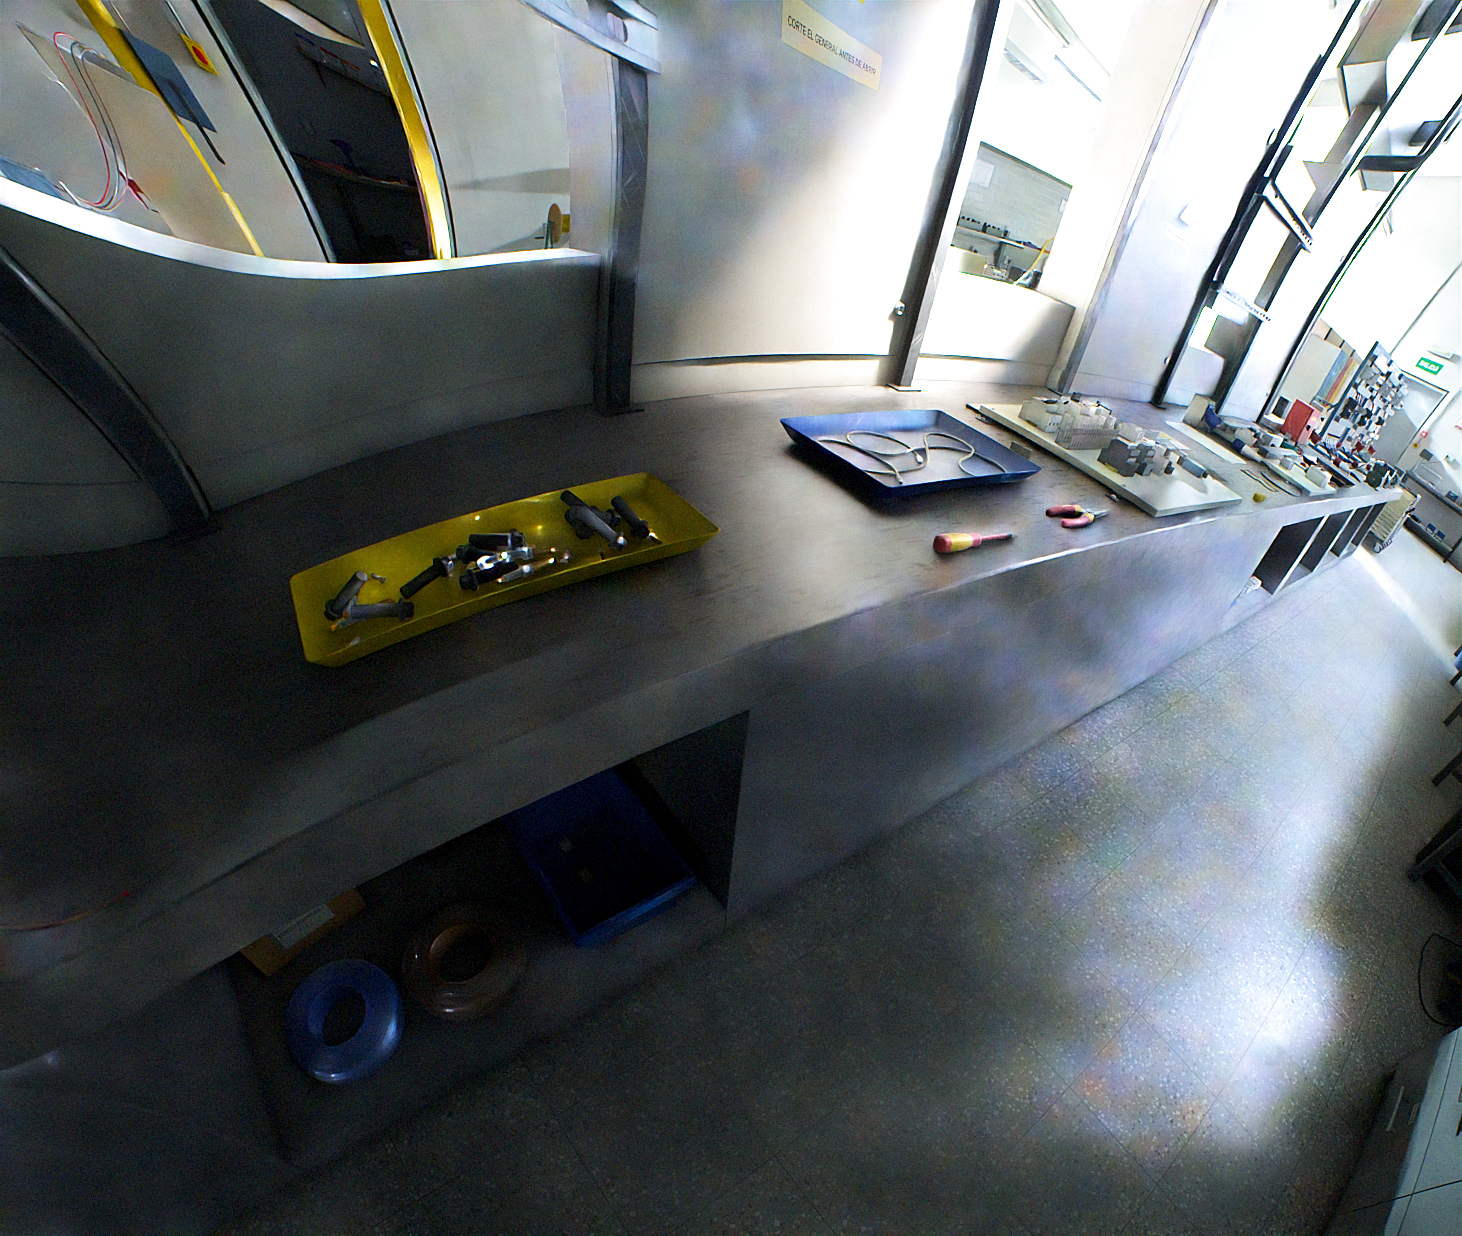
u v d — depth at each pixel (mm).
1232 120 1213
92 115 2109
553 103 3579
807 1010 1356
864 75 739
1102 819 1873
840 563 828
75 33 2700
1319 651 3078
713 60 634
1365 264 6426
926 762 1483
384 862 545
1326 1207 1269
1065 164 6517
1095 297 1494
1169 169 1214
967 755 1637
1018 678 1477
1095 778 1975
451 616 609
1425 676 3522
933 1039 1372
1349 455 3873
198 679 519
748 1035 1299
